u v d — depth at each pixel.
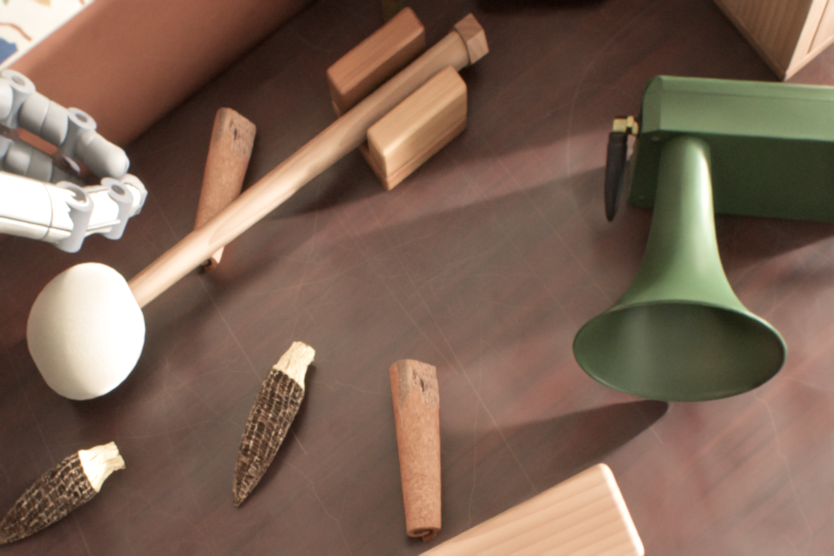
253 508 0.600
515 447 0.590
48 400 0.636
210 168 0.641
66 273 0.596
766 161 0.563
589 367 0.569
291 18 0.696
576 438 0.586
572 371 0.597
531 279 0.615
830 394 0.574
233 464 0.609
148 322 0.641
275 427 0.594
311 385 0.616
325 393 0.613
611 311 0.510
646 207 0.617
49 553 0.610
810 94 0.550
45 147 0.643
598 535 0.528
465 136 0.645
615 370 0.576
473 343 0.609
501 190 0.633
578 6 0.659
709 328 0.559
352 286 0.629
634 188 0.603
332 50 0.675
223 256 0.646
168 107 0.684
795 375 0.579
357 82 0.625
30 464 0.626
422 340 0.614
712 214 0.550
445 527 0.583
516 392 0.598
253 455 0.593
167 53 0.650
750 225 0.606
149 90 0.663
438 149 0.641
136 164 0.671
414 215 0.636
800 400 0.575
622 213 0.618
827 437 0.568
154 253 0.653
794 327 0.587
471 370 0.605
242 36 0.680
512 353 0.604
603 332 0.555
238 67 0.681
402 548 0.583
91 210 0.520
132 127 0.676
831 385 0.575
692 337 0.566
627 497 0.574
